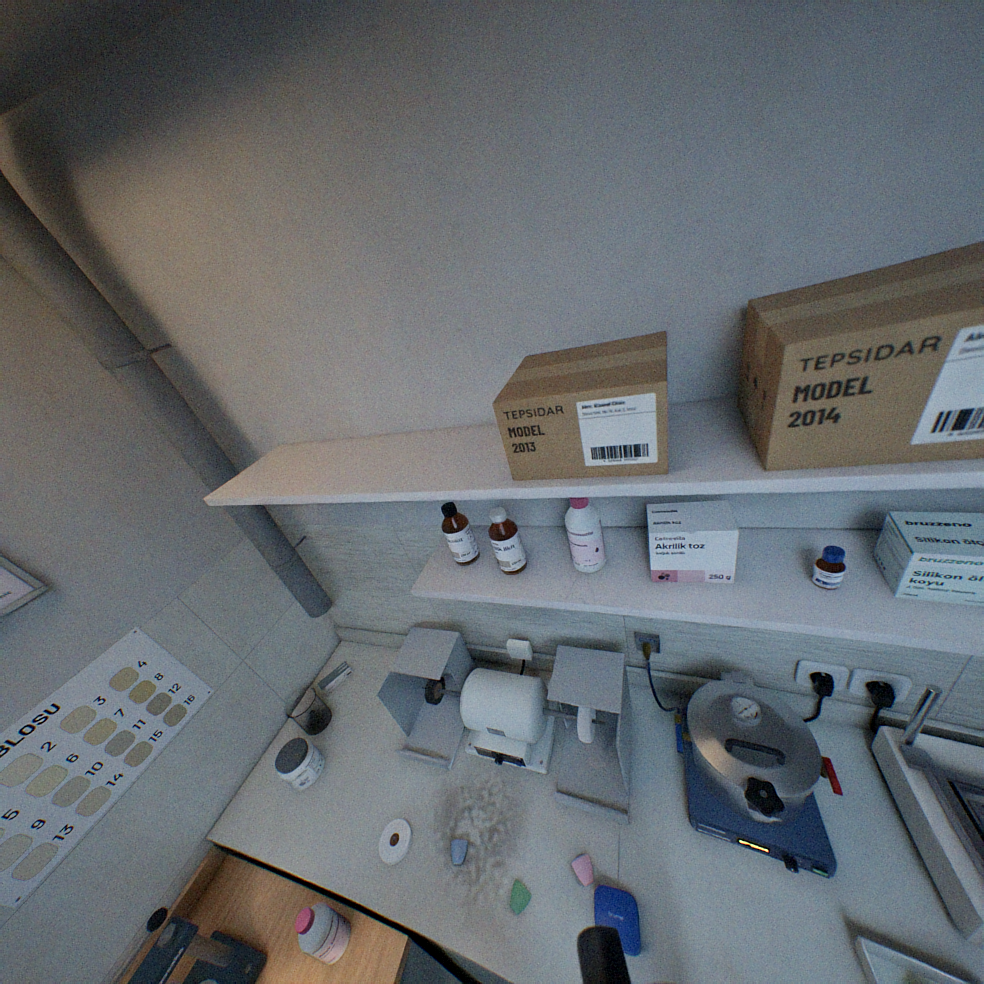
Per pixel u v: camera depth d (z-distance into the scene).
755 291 0.579
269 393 0.982
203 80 0.646
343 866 1.056
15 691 0.892
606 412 0.513
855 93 0.468
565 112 0.533
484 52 0.528
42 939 0.959
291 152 0.659
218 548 1.227
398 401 0.878
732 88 0.485
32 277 0.800
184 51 0.635
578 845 0.963
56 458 0.937
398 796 1.142
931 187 0.491
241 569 1.289
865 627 0.601
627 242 0.588
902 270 0.481
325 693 1.466
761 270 0.564
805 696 1.027
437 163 0.604
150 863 1.104
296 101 0.620
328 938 0.971
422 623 1.421
